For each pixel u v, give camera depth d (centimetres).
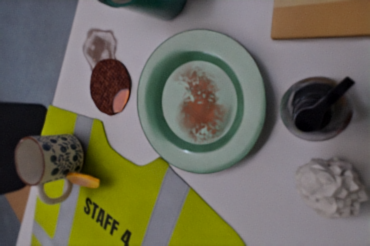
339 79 27.8
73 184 54.0
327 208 26.1
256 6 31.2
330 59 28.0
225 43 32.0
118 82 43.6
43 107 81.5
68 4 154.7
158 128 39.1
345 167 26.5
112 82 44.3
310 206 29.0
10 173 87.5
